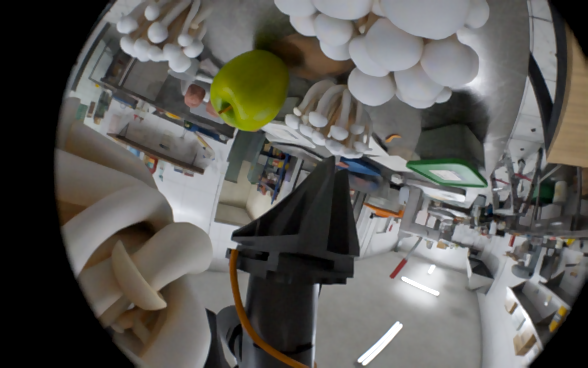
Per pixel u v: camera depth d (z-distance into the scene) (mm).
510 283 1117
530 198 687
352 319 1819
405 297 2679
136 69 659
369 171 699
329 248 118
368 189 770
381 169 620
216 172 1802
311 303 86
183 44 55
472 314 1638
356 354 1071
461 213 1626
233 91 118
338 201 136
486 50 56
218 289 1479
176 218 1427
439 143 177
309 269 80
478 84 89
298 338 63
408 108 182
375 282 3272
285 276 68
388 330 1585
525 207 705
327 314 1845
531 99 435
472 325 1267
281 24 105
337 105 185
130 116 797
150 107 852
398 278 3680
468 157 154
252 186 5542
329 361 917
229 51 152
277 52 148
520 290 689
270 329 62
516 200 778
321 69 165
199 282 1376
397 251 6289
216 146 1756
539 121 488
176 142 1366
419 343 1196
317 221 90
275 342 56
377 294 2723
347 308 2101
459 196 459
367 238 4628
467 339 937
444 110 151
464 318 1586
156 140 1158
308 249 76
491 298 1516
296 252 74
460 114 141
